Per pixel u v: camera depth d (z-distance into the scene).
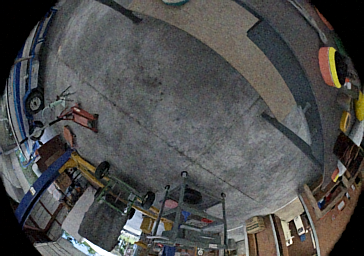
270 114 0.859
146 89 0.933
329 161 0.127
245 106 0.878
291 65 0.118
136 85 0.923
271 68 0.508
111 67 0.842
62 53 0.672
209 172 1.317
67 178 1.564
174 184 1.532
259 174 1.238
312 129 0.185
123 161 1.471
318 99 0.084
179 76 0.845
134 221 3.291
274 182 1.289
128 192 1.572
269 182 1.297
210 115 0.975
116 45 0.720
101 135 1.301
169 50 0.739
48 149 1.177
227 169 1.257
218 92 0.864
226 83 0.815
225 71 0.767
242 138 1.033
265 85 0.579
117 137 1.265
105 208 1.227
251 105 0.870
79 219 1.438
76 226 1.237
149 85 0.912
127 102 1.019
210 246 0.713
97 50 0.735
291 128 0.866
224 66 0.747
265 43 0.132
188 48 0.715
